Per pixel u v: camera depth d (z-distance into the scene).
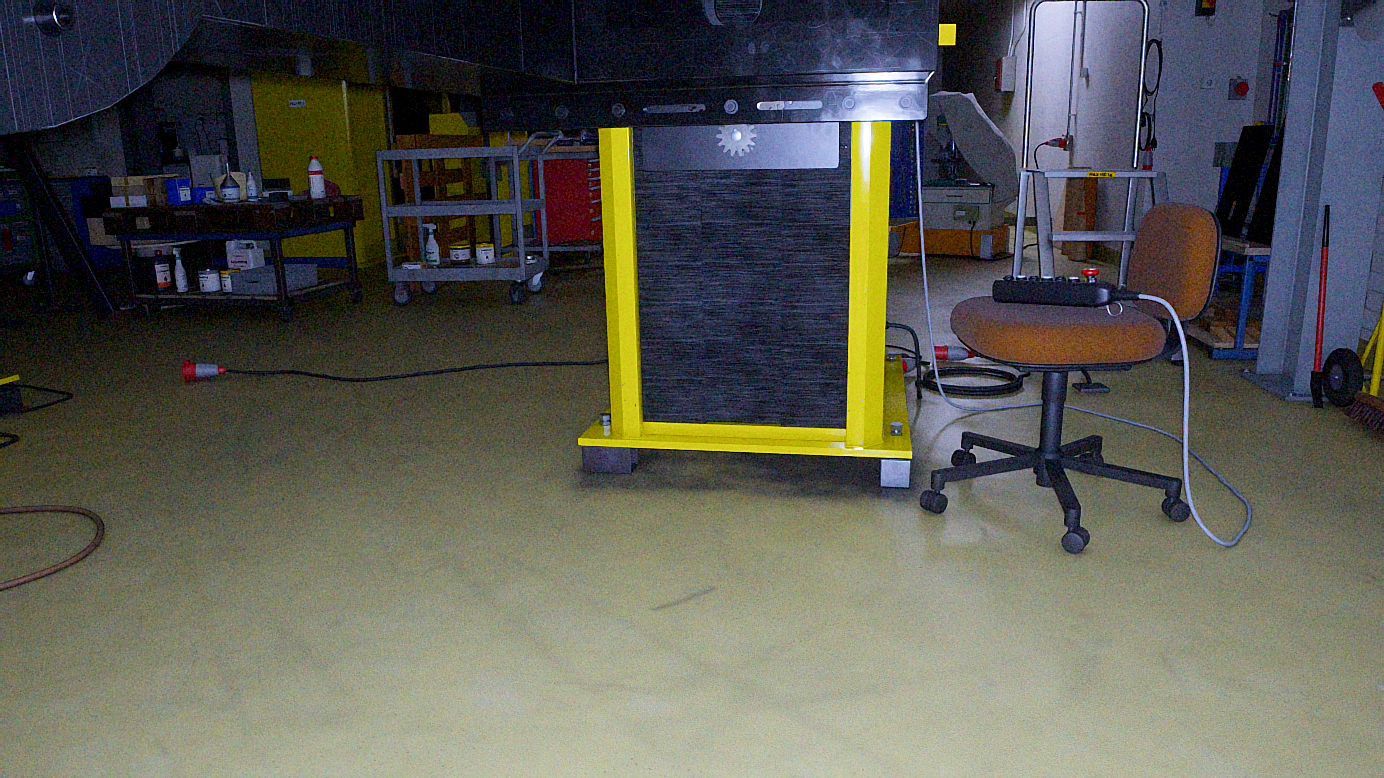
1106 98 6.767
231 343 4.507
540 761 1.364
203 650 1.681
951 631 1.703
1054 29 8.205
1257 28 5.651
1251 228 3.853
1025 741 1.379
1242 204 3.976
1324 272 2.995
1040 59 8.723
